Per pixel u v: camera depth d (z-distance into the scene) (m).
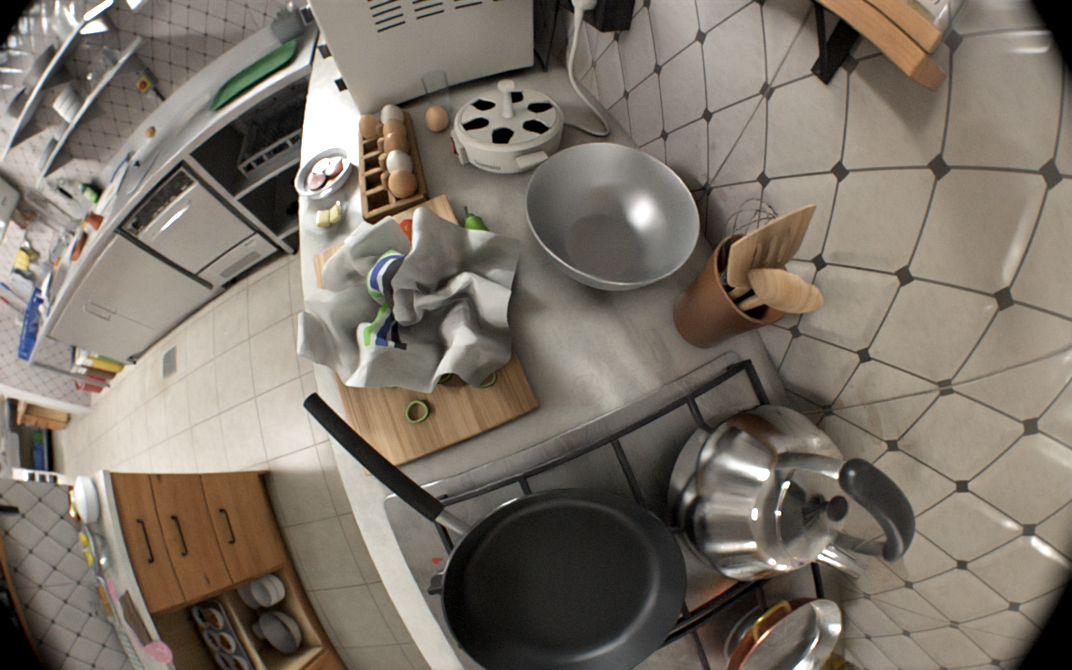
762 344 0.407
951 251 0.115
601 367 0.403
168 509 0.532
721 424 0.290
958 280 0.114
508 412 0.371
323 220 0.458
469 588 0.274
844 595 0.260
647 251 0.434
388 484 0.255
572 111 0.548
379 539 0.338
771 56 0.205
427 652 0.285
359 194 0.496
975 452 0.096
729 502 0.223
